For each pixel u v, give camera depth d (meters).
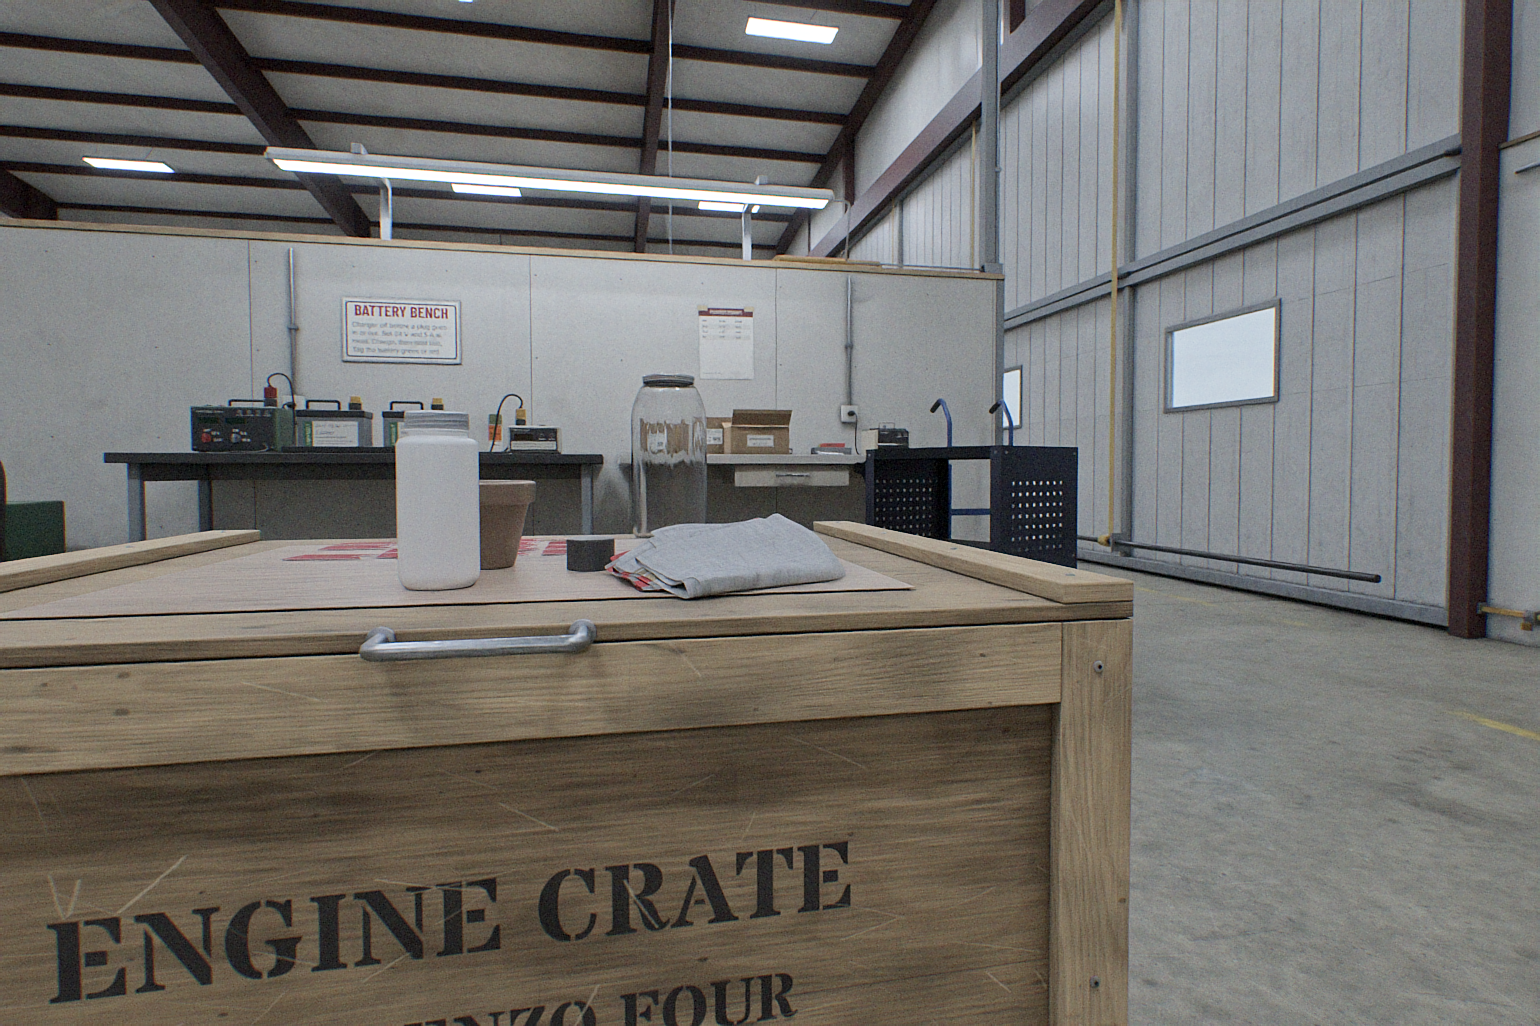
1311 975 1.412
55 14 11.536
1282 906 1.635
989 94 4.588
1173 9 6.593
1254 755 2.502
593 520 4.091
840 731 0.697
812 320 4.391
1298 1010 1.321
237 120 14.457
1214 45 6.145
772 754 0.685
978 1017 0.735
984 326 4.608
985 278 4.590
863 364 4.461
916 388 4.532
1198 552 6.105
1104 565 7.505
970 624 0.709
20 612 0.665
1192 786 2.257
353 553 1.138
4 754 0.550
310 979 0.613
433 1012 0.633
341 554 1.101
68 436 3.666
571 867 0.652
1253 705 3.034
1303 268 5.386
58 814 0.574
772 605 0.714
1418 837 1.942
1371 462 4.919
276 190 17.298
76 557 0.940
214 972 0.599
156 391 3.735
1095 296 7.539
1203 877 1.752
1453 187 4.423
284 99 13.848
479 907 0.638
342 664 0.594
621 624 0.637
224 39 11.931
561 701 0.629
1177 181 6.565
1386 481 4.826
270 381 3.835
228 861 0.598
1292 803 2.141
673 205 18.562
